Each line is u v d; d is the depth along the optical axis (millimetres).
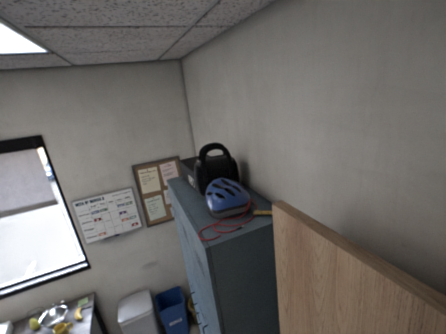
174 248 2671
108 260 2374
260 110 1141
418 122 535
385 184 644
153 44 1383
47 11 716
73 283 2276
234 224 1089
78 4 689
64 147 1978
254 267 1092
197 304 1793
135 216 2369
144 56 1796
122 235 2323
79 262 2312
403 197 607
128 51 1514
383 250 697
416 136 546
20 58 1360
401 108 561
